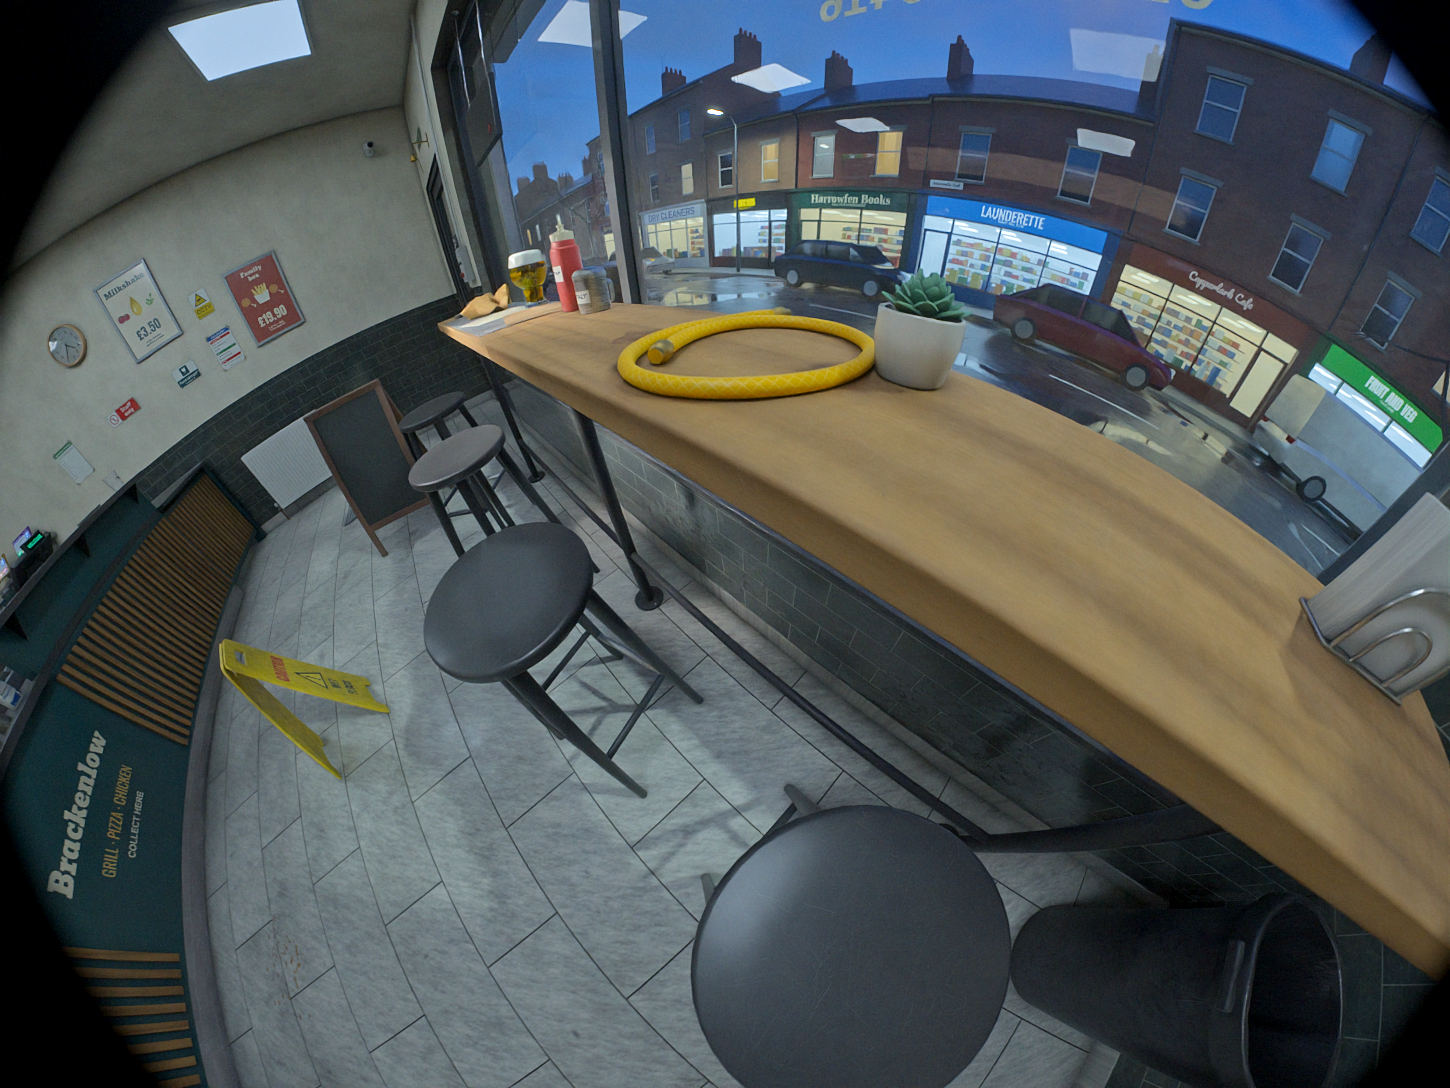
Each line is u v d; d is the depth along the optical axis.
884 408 0.255
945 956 0.202
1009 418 0.263
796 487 0.183
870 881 0.262
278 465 1.562
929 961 0.201
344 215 1.156
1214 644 0.107
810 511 0.180
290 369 1.405
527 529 0.593
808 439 0.217
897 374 0.284
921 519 0.167
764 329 0.428
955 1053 0.132
